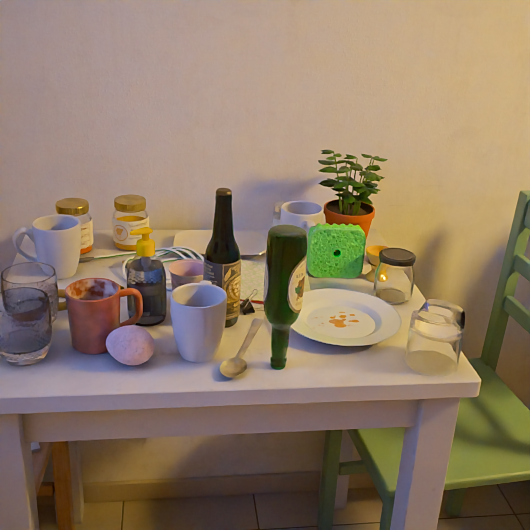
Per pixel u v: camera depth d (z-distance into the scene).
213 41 1.467
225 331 1.216
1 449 1.079
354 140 1.590
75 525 1.811
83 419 1.100
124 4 1.417
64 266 1.343
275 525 1.843
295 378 1.099
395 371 1.130
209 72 1.490
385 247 1.425
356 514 1.892
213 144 1.553
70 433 1.107
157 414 1.114
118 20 1.427
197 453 1.879
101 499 1.882
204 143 1.549
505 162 1.657
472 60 1.551
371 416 1.168
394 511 1.297
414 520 1.245
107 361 1.116
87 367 1.099
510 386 1.921
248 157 1.574
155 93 1.494
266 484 1.932
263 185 1.605
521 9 1.520
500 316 1.665
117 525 1.818
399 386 1.101
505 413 1.545
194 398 1.063
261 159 1.580
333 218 1.500
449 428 1.173
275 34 1.477
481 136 1.624
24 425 1.091
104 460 1.850
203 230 1.571
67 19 1.415
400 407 1.168
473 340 1.846
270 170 1.593
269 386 1.076
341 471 1.762
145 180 1.566
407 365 1.148
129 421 1.112
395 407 1.167
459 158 1.639
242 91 1.515
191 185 1.584
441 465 1.203
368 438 1.447
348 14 1.479
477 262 1.755
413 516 1.241
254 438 1.883
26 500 1.123
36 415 1.086
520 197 1.571
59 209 1.426
